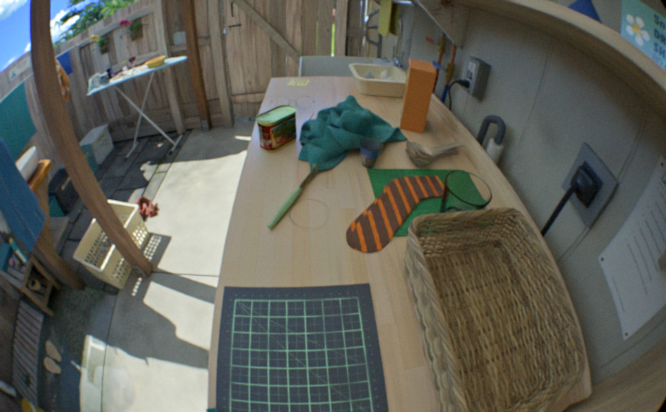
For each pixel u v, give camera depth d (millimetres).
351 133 562
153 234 1545
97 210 886
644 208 152
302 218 478
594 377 181
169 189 1866
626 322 150
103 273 1062
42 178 813
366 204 507
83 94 1814
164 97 2259
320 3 1807
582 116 308
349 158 611
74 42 1312
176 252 1462
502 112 600
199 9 1678
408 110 678
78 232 1475
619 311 182
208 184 1913
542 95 423
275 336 322
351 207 501
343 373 287
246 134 2429
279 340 318
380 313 353
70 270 1031
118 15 1423
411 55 1188
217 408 237
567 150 375
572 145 356
